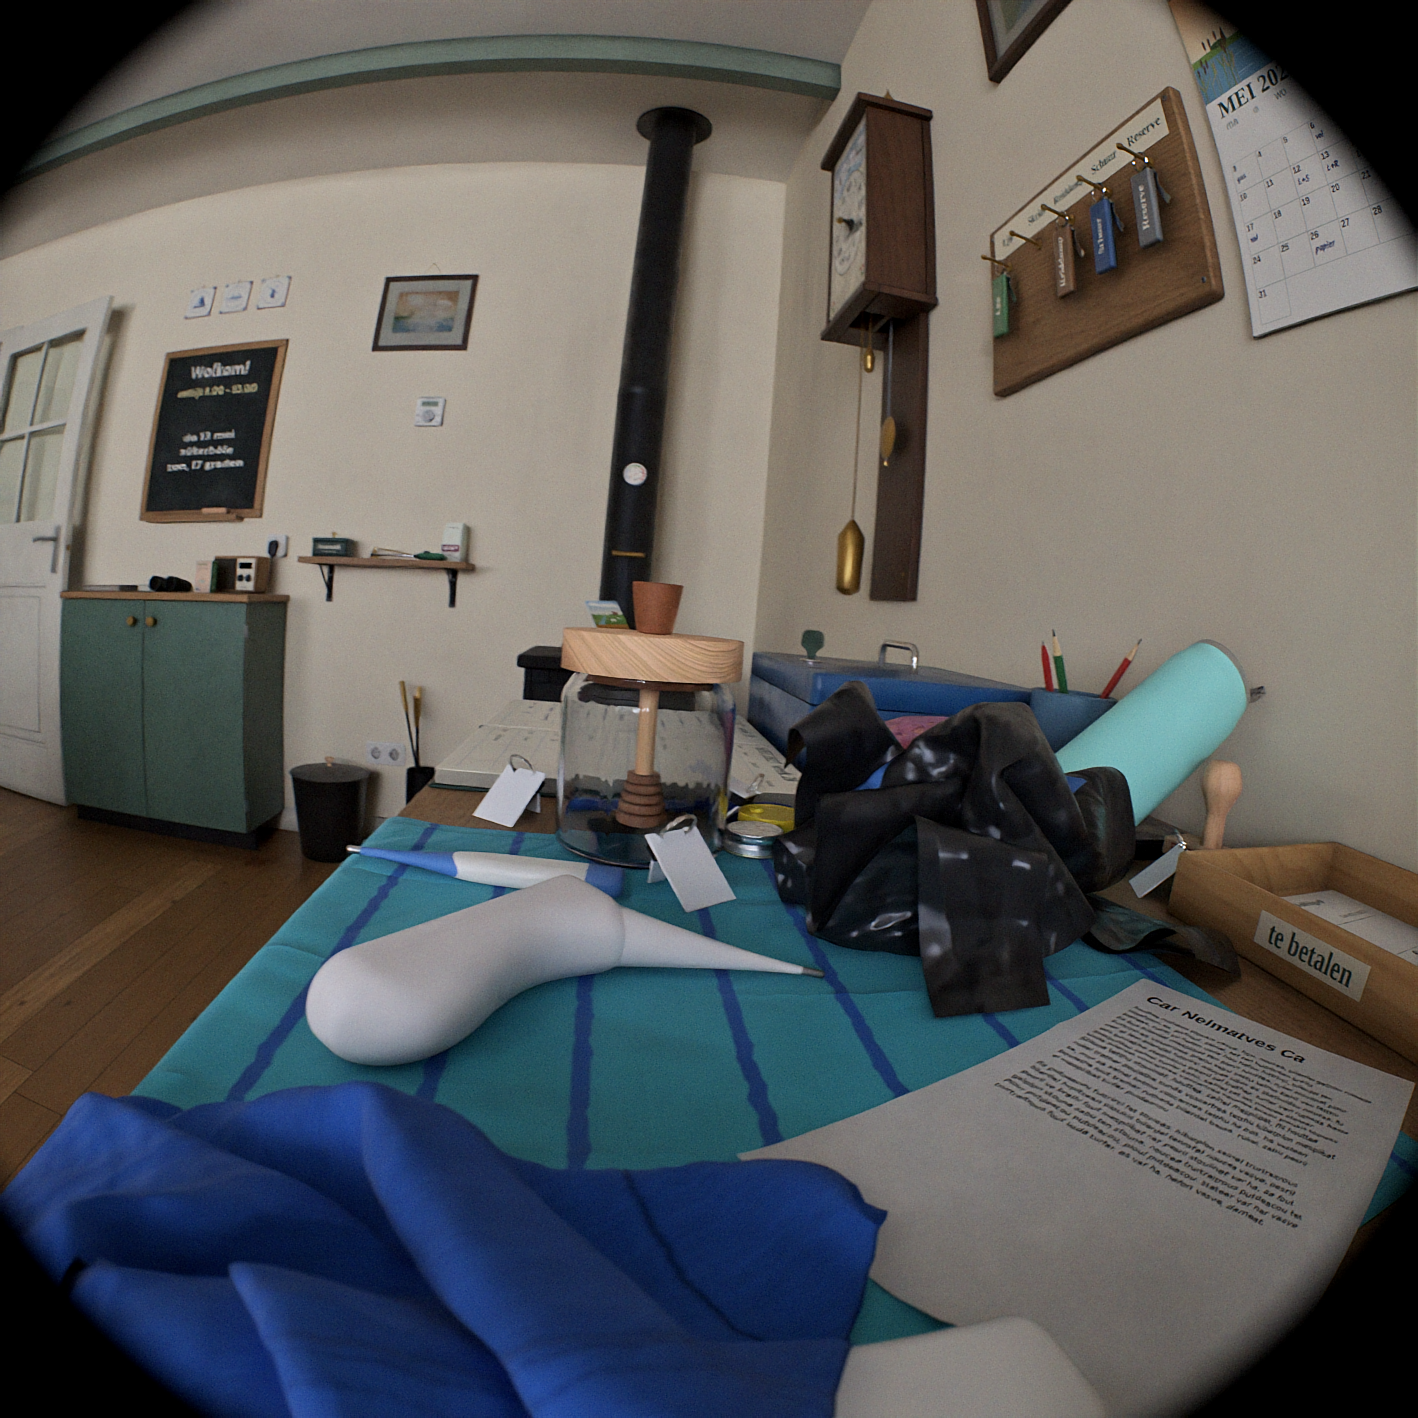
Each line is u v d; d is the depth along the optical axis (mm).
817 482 1933
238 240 2300
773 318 2575
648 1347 70
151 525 2420
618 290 2509
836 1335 112
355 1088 134
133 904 1726
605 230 2471
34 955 1285
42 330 2095
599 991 265
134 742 2185
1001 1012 260
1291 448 428
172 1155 108
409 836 408
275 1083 174
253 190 2271
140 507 2386
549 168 2411
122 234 2200
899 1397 78
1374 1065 177
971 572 1034
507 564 2596
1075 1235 136
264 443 2423
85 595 2089
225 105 1520
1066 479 780
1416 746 313
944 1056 230
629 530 2238
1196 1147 161
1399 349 294
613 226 2472
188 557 2458
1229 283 466
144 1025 1206
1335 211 309
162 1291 60
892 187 1107
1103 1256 126
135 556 2426
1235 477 501
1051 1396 74
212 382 2368
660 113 2044
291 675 2560
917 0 1058
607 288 2504
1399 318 285
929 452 1194
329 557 2365
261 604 2298
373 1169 109
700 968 292
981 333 984
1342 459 374
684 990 272
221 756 2229
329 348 2422
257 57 1413
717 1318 115
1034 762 301
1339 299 336
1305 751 423
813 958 308
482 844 416
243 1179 101
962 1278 128
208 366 2356
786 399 2369
